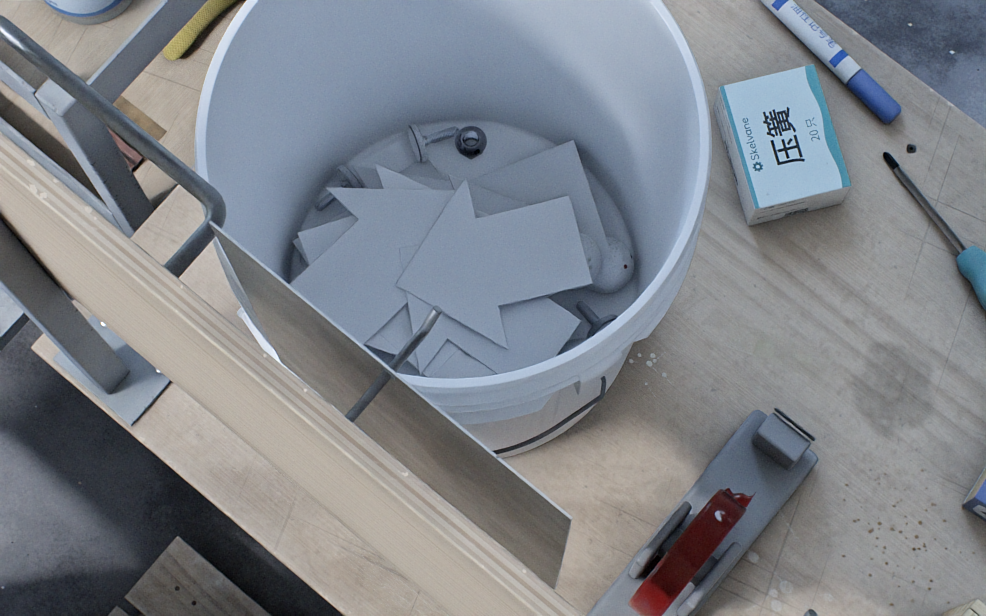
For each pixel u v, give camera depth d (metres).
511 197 1.507
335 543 1.481
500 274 1.448
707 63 1.569
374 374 0.934
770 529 1.480
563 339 1.448
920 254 1.530
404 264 1.456
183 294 0.845
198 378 1.068
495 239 1.456
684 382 1.508
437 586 1.088
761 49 1.571
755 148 1.504
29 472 2.254
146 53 1.532
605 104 1.401
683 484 1.489
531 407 1.231
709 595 1.450
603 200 1.536
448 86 1.484
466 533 0.820
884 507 1.484
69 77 1.013
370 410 1.068
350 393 1.068
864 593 1.468
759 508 1.462
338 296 1.446
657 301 1.193
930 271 1.527
